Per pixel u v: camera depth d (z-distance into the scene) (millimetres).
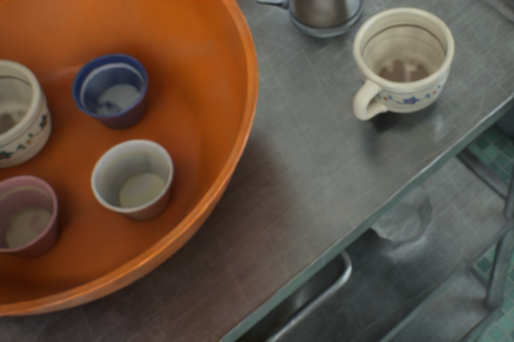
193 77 787
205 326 697
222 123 749
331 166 766
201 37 771
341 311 1037
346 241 717
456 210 1097
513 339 1513
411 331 1353
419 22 773
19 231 736
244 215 745
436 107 792
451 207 1099
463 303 1372
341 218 740
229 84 746
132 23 803
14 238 733
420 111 791
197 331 696
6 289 696
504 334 1518
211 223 743
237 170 768
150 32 800
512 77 805
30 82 740
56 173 772
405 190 735
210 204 648
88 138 789
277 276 716
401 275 1056
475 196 1105
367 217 716
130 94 802
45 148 785
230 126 734
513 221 1062
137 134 789
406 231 1083
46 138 762
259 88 811
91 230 742
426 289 1046
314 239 731
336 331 1025
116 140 786
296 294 1048
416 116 788
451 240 1076
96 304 711
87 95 783
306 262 721
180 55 792
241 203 751
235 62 731
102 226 743
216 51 760
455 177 1120
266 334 1025
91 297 628
